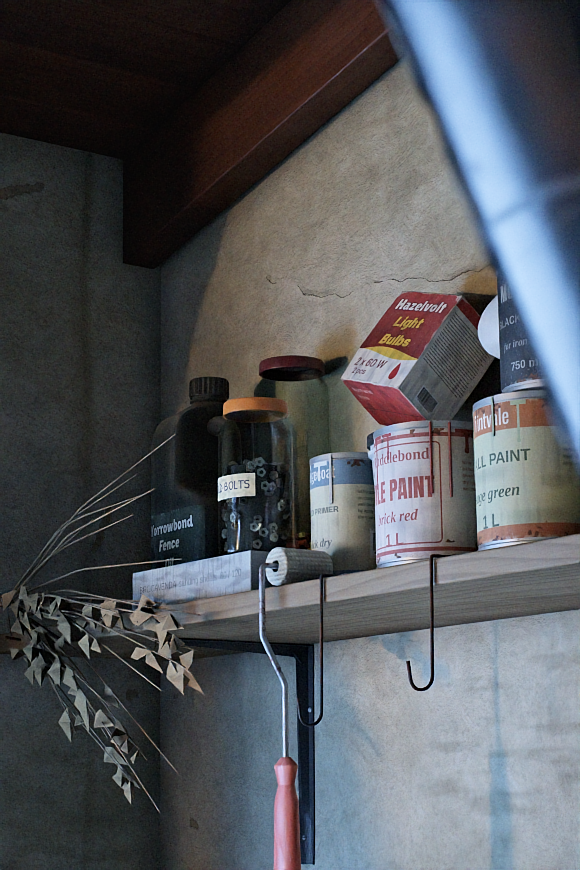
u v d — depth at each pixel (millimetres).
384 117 2194
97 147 2519
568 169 108
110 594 2431
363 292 2191
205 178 2383
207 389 2264
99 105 2425
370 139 2212
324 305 2250
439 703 2007
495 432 1607
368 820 2082
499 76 109
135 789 2405
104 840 2366
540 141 109
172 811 2399
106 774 2384
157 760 2432
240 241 2412
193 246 2502
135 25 2274
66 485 2419
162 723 2440
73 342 2461
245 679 2300
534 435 1589
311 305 2272
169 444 2244
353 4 2165
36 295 2440
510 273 117
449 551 1681
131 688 2426
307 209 2300
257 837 2246
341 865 2112
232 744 2308
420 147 2134
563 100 107
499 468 1599
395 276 2146
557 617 1878
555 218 110
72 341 2461
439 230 2091
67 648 2212
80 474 2434
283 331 2313
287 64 2261
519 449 1590
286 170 2345
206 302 2461
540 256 113
